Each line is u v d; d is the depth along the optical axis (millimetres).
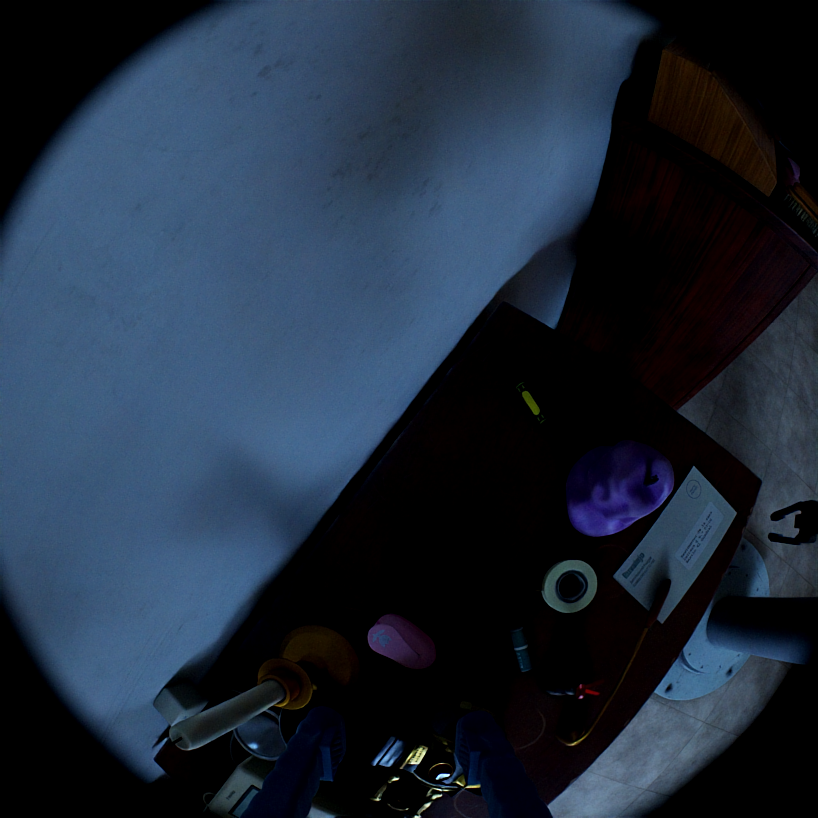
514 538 421
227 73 101
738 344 696
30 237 77
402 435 469
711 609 849
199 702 336
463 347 540
